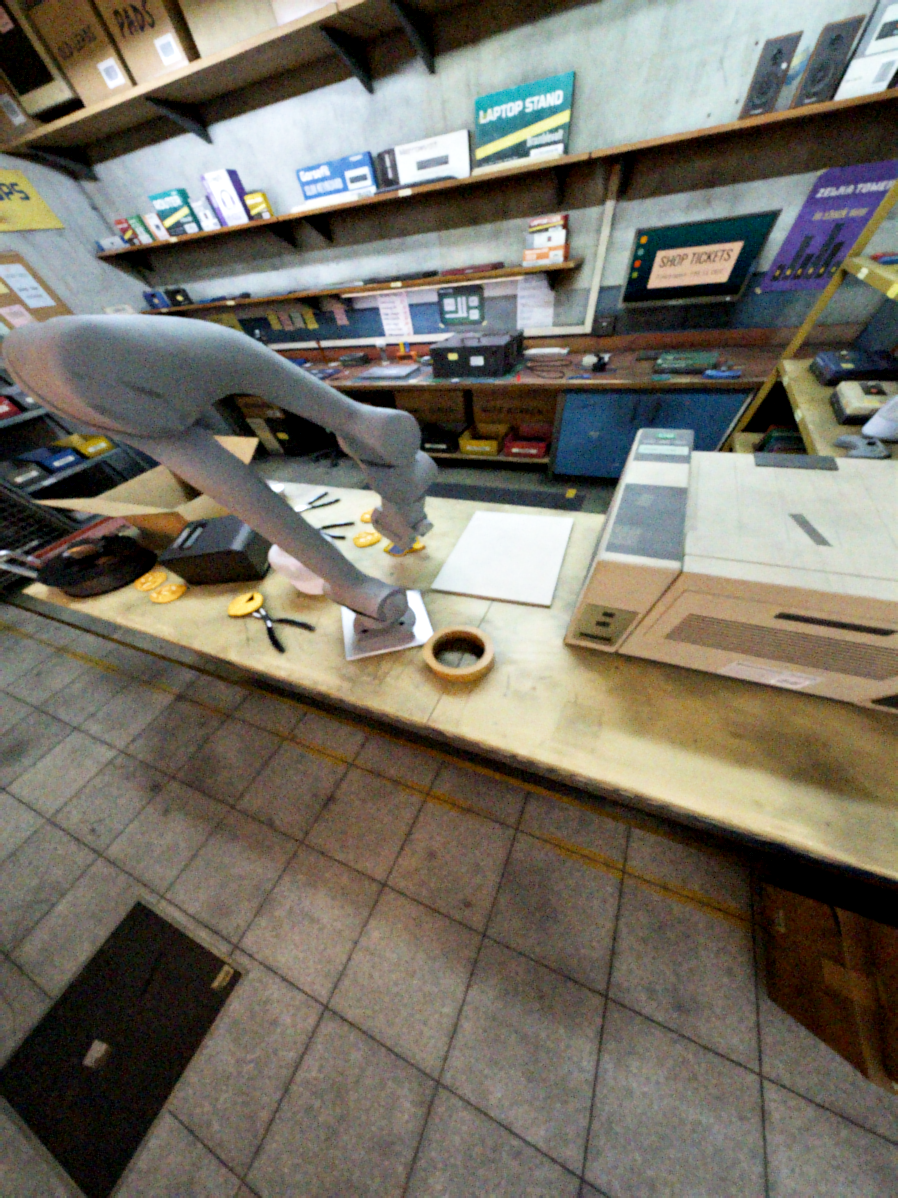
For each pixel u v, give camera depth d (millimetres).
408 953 903
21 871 1128
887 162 1316
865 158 1325
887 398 966
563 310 2020
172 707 1495
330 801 1172
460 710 475
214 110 1758
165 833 1159
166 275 2582
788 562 305
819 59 1103
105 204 2293
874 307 1640
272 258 2261
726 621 351
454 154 1607
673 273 1642
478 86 1454
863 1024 610
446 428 2744
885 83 1115
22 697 1620
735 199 1499
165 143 1929
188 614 668
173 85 1545
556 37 1308
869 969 651
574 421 1995
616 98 1379
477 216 1793
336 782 1212
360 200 1709
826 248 1534
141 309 2687
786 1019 768
